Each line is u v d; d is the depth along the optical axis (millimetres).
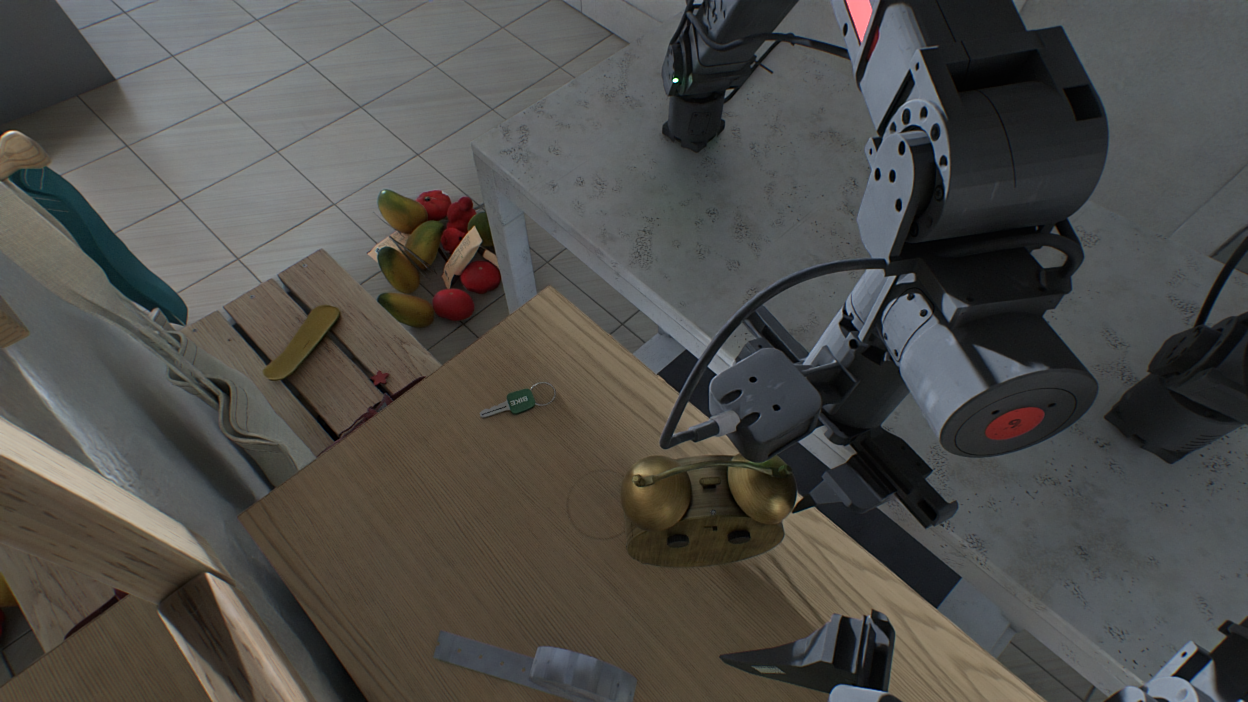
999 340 301
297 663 508
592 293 1921
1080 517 575
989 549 562
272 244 2029
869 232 340
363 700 617
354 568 578
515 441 635
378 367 1271
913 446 608
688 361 1419
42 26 2205
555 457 626
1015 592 555
